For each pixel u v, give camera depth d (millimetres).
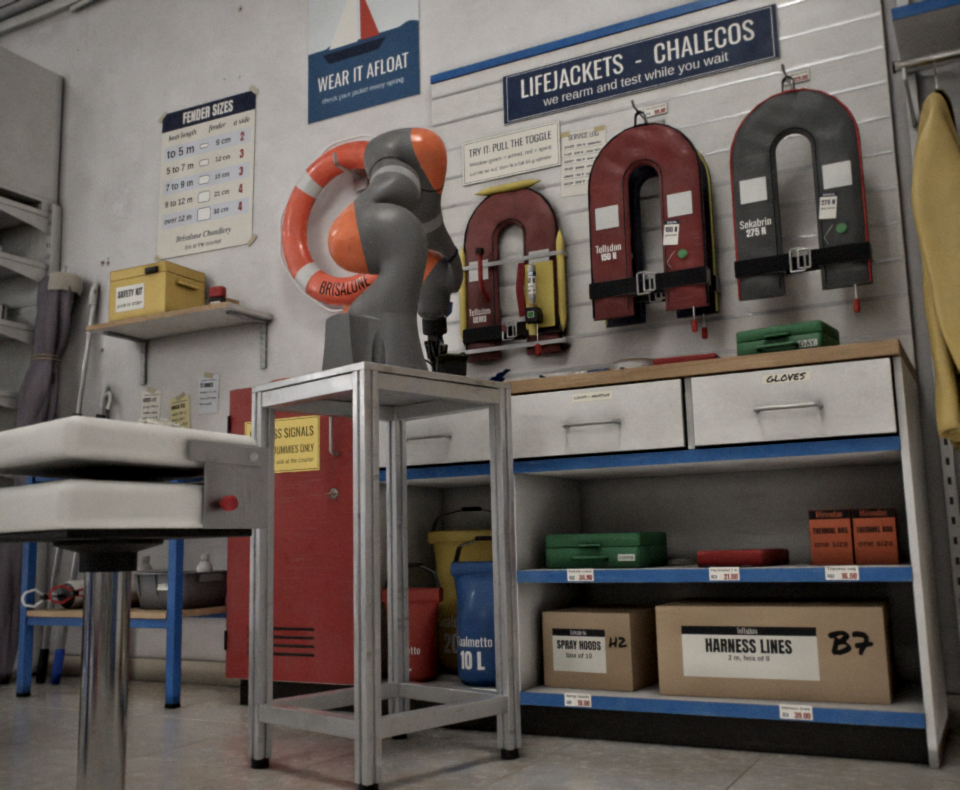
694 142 2957
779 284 2601
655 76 3038
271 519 2287
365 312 2306
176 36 4130
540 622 2640
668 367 2399
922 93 2695
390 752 2334
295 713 2106
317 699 2319
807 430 2228
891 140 2690
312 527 3014
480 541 2956
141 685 3614
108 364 4075
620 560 2499
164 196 4038
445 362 2768
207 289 3864
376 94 3586
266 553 2274
